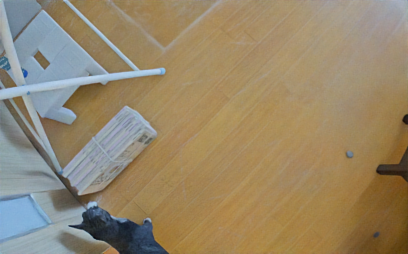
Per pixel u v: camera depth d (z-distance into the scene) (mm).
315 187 1045
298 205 1038
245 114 1081
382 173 1009
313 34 1117
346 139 1064
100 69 988
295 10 1131
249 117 1080
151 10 1138
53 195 907
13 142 927
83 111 1092
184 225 1036
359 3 1135
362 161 1052
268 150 1064
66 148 1076
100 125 1084
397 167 896
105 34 1129
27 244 581
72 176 849
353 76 1094
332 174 1049
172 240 1030
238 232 1030
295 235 1024
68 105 1096
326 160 1056
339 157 1056
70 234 798
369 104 1079
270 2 1136
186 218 1039
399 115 1072
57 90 878
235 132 1074
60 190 984
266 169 1056
